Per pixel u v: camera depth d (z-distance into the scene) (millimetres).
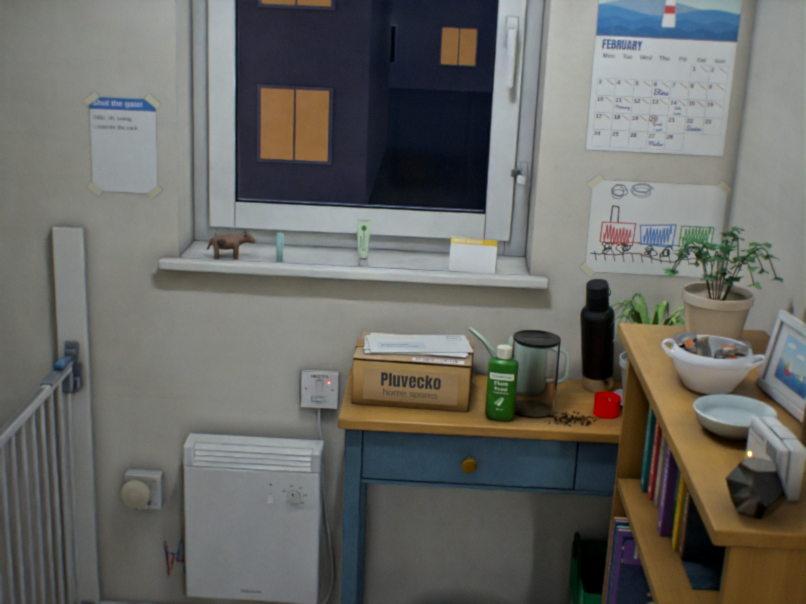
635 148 2466
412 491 2728
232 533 2662
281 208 2683
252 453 2623
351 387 2505
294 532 2655
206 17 2578
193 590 2711
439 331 2607
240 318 2617
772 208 2184
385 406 2407
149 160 2515
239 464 2618
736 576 1390
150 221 2558
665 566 1889
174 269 2553
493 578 2789
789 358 1770
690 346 1792
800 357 1740
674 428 1661
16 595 2856
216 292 2601
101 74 2465
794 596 1395
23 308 2630
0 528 2802
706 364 1763
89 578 2810
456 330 2605
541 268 2554
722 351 1786
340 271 2539
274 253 2647
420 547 2771
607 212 2510
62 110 2492
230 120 2626
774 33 2226
